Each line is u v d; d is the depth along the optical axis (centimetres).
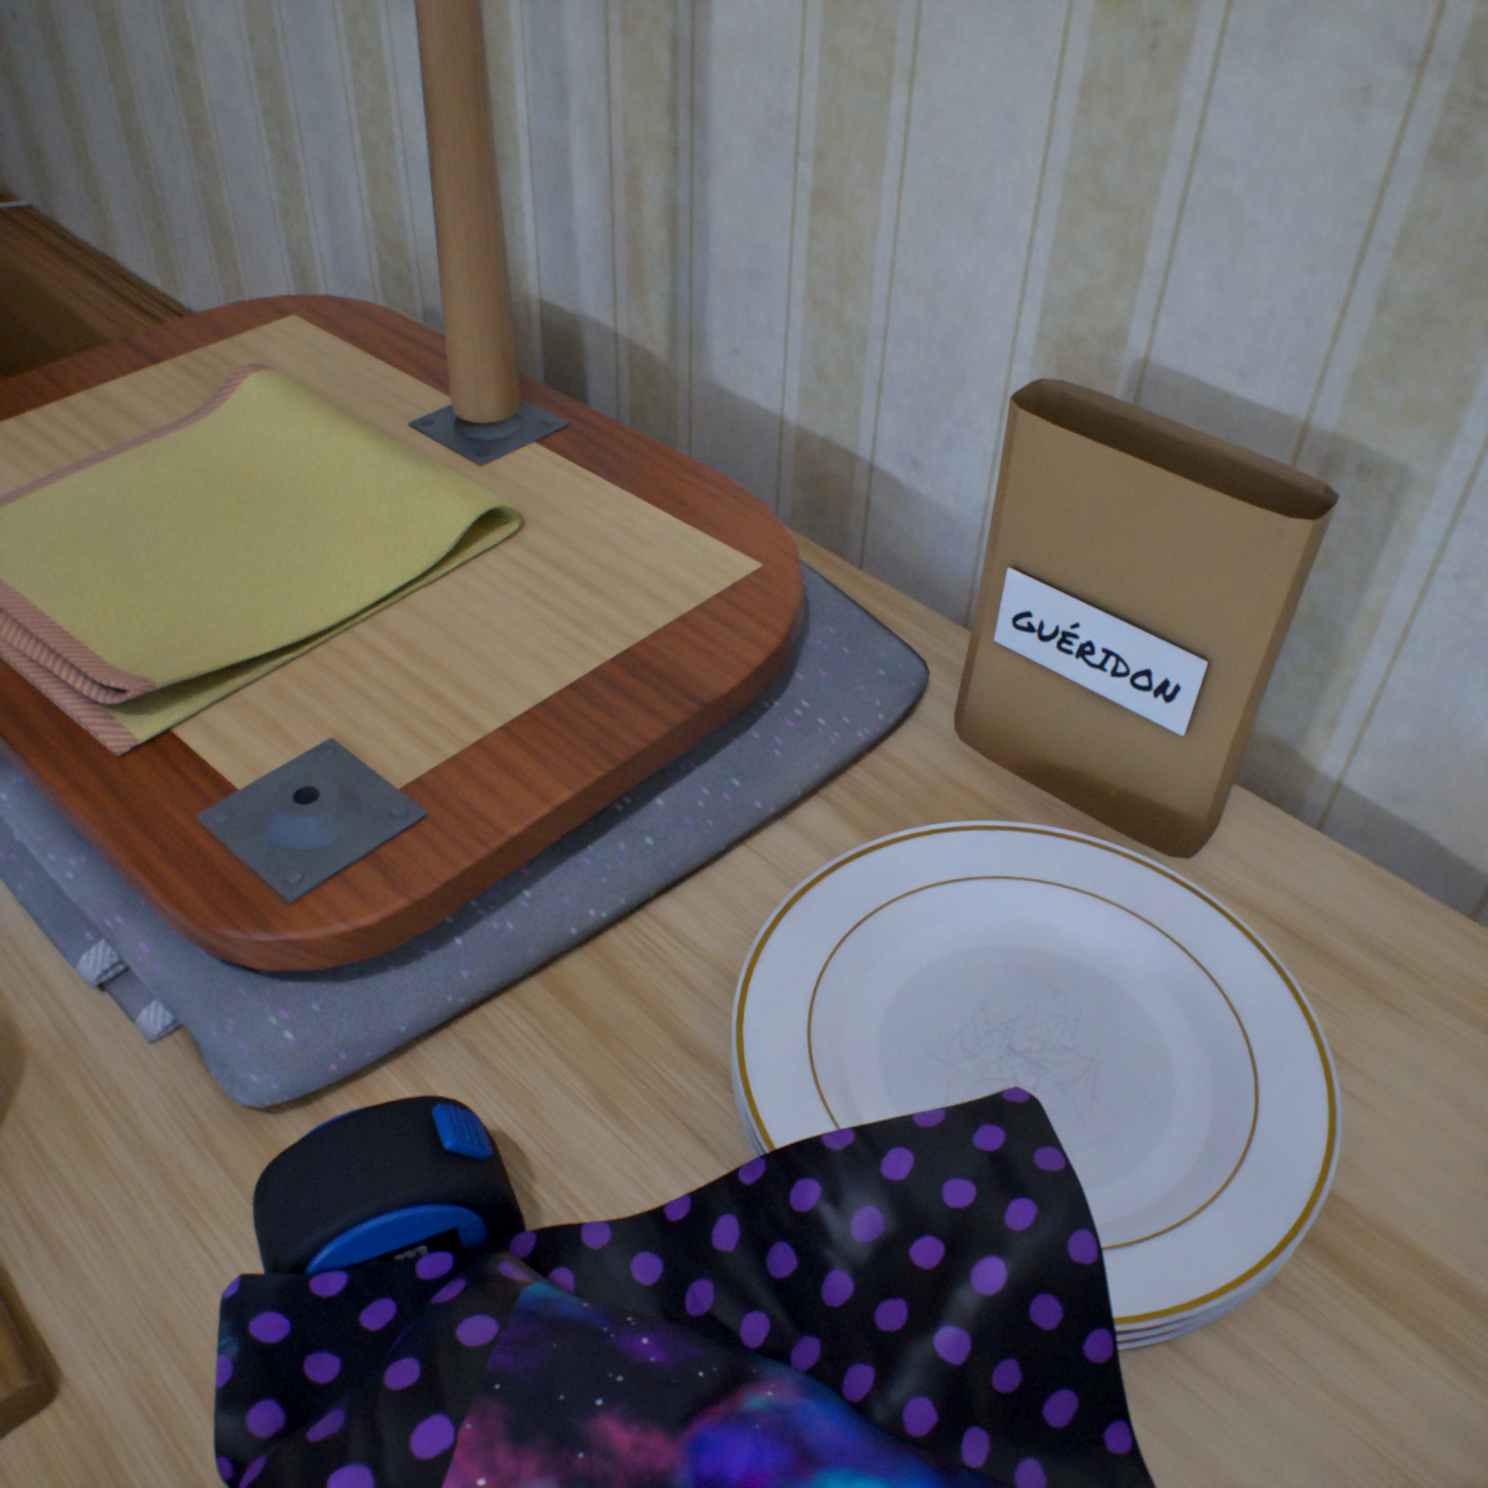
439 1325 33.0
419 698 50.6
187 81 101.2
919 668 59.8
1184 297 51.2
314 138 91.7
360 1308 35.9
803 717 56.6
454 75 53.9
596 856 50.4
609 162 71.2
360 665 51.9
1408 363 46.2
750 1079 42.1
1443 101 41.5
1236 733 49.5
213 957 45.0
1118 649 50.0
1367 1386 38.3
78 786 46.6
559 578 56.6
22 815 49.1
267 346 71.8
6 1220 40.9
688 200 68.2
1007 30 51.2
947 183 56.5
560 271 78.6
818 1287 37.6
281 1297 34.9
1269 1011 44.7
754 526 60.0
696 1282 39.2
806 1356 36.5
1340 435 49.2
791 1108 41.5
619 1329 33.8
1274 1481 36.3
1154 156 49.4
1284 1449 37.0
